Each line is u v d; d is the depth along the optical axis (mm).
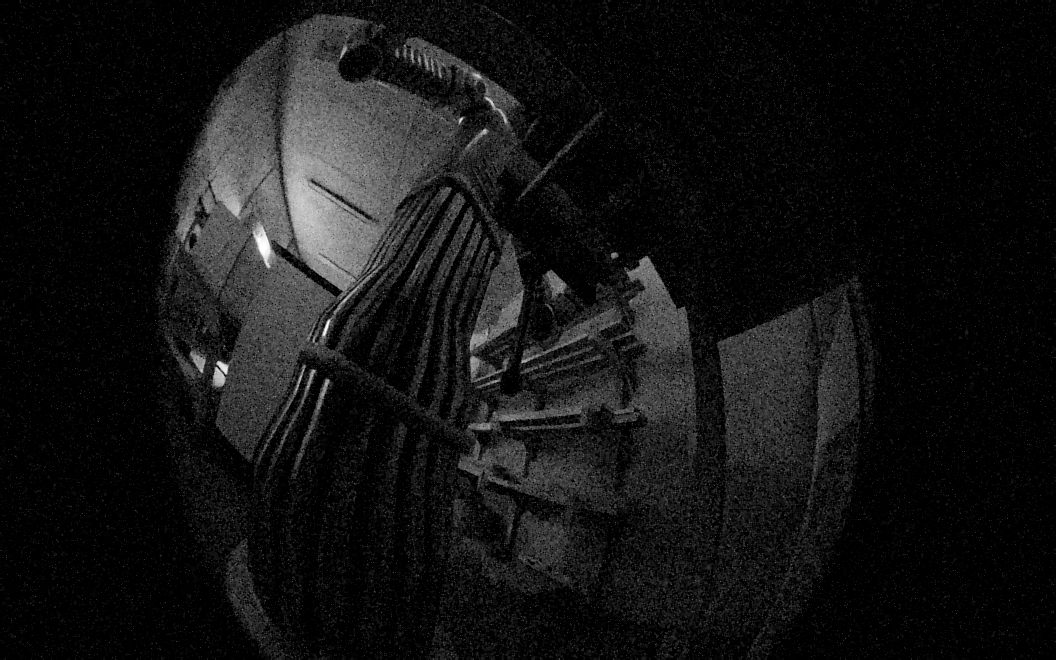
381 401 205
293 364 613
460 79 360
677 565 598
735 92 89
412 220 325
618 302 1341
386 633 135
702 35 61
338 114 1824
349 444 177
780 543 237
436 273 323
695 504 183
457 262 396
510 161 258
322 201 3200
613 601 726
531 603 757
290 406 175
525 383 1791
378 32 150
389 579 151
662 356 1115
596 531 1014
